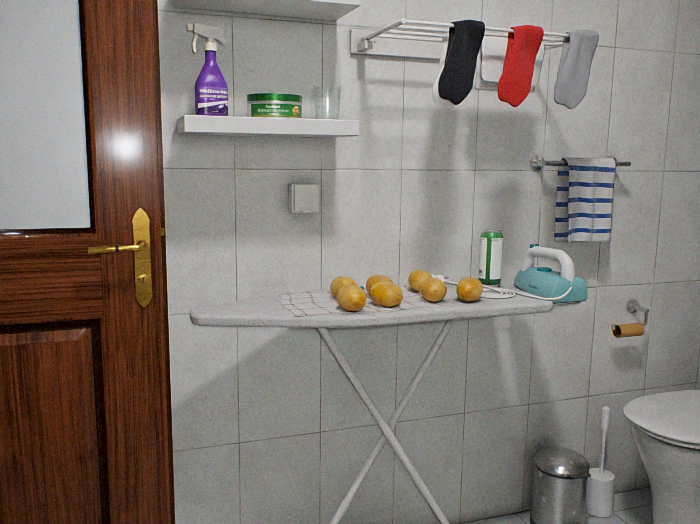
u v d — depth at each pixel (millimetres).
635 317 2324
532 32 1647
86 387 1581
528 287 1890
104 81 1484
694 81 2244
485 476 2218
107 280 1555
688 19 2194
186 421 1844
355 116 1865
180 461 1857
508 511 2275
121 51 1486
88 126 1494
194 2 1602
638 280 2302
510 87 1657
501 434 2212
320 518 2035
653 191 2261
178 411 1832
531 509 2210
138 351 1605
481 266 1914
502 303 1708
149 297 1588
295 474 1982
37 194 1493
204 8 1667
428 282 1689
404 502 2127
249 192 1800
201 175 1750
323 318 1546
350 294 1563
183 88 1700
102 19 1462
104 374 1589
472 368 2132
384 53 1849
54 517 1603
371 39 1830
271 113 1617
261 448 1932
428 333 2057
